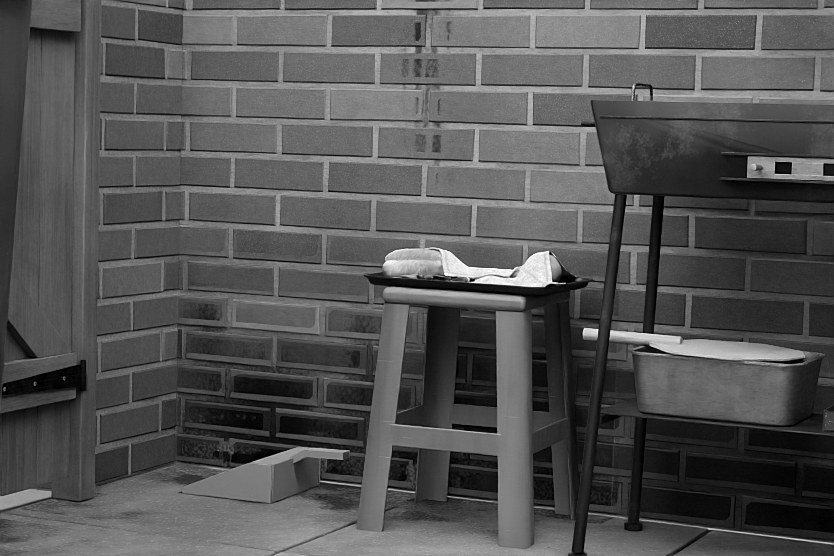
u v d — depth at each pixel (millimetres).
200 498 3704
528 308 3357
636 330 3593
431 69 3744
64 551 3219
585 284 3512
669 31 3527
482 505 3710
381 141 3802
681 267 3546
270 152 3916
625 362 3609
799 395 3161
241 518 3529
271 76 3902
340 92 3836
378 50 3795
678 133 3138
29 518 3475
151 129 3898
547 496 3694
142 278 3902
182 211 4017
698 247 3530
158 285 3959
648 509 3605
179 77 3984
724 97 3490
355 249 3843
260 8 3905
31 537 3319
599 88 3597
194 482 3866
